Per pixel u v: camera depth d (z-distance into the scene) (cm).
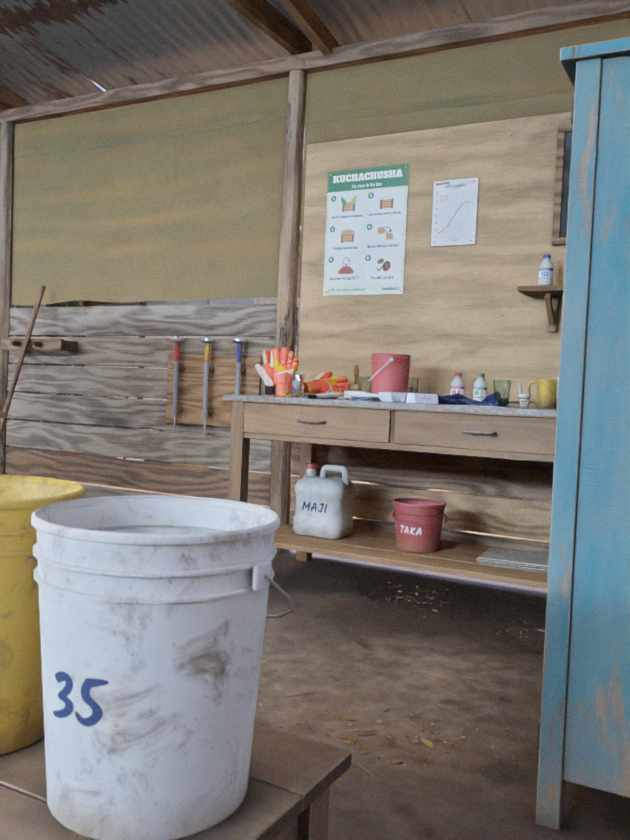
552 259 334.2
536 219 337.2
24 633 110.8
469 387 352.0
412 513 314.3
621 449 146.2
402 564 298.2
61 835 91.9
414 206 363.4
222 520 115.2
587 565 149.3
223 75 412.0
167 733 89.9
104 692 89.1
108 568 87.6
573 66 151.2
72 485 129.0
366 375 375.8
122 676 88.6
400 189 366.1
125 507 114.9
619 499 146.4
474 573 285.0
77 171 466.2
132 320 446.1
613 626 147.2
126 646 88.2
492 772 174.2
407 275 365.4
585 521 149.3
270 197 403.2
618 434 146.4
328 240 384.2
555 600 151.6
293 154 392.1
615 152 146.1
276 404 316.3
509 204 342.6
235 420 325.8
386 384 329.4
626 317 145.5
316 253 387.9
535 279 337.7
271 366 330.3
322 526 336.4
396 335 368.3
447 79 358.1
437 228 357.6
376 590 330.8
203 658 90.8
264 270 405.3
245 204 410.7
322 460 389.6
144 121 442.0
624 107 145.3
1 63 461.4
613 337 146.6
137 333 444.5
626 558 146.0
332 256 383.3
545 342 336.0
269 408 317.9
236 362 411.1
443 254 357.0
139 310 443.6
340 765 113.4
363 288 375.7
